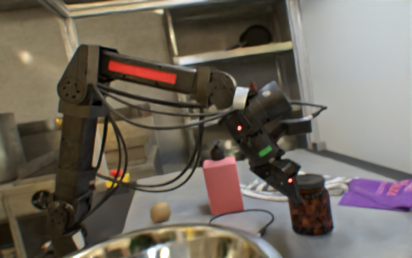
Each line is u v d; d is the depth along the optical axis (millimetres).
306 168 998
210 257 377
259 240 332
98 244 385
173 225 407
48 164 2020
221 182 723
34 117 2241
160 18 2272
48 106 2245
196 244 389
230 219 696
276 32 2374
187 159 2392
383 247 496
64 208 603
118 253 390
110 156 1995
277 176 501
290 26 1221
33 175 1740
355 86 962
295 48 1217
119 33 2251
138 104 2313
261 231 597
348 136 1053
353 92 978
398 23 751
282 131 550
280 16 2299
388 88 827
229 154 1979
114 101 2292
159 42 2287
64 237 615
